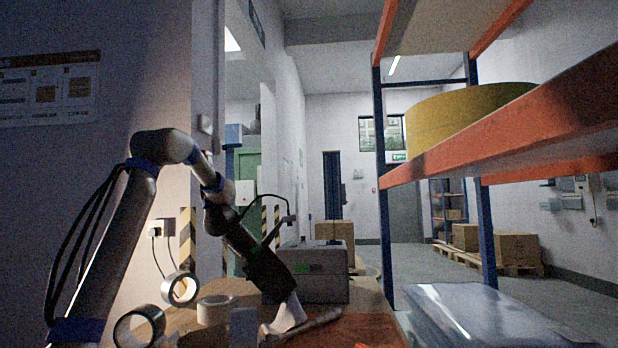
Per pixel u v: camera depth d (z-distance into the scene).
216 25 1.784
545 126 0.248
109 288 0.371
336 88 7.333
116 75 1.482
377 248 6.642
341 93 7.639
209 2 1.708
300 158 6.093
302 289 0.889
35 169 1.470
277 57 3.887
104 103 1.473
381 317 0.767
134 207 0.426
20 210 1.455
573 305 2.818
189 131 1.418
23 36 1.554
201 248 1.478
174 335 0.645
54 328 0.331
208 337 0.615
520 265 3.980
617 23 2.834
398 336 0.656
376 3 4.238
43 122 1.488
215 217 0.678
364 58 5.849
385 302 0.883
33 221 1.443
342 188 5.214
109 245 0.390
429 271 4.345
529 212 4.233
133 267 1.375
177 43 1.470
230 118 7.839
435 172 0.522
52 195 1.448
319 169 7.491
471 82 1.193
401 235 7.407
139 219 0.426
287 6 4.239
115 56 1.494
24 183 1.468
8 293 1.417
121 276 0.390
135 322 1.348
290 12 4.373
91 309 0.351
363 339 0.647
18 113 1.506
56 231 1.427
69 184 1.446
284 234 3.862
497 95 0.661
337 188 5.242
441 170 0.492
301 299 0.886
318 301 0.881
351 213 7.311
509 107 0.297
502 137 0.311
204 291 1.061
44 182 1.459
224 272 1.753
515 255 3.974
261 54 3.022
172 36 1.477
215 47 1.770
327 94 7.670
